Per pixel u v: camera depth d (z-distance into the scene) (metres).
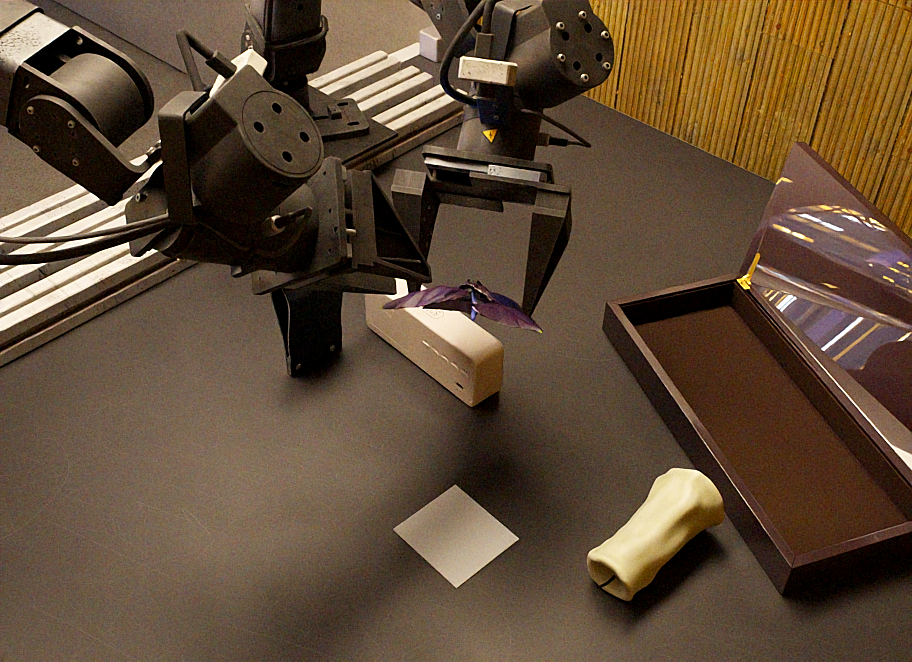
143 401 0.963
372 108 1.302
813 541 0.854
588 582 0.831
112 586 0.813
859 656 0.789
